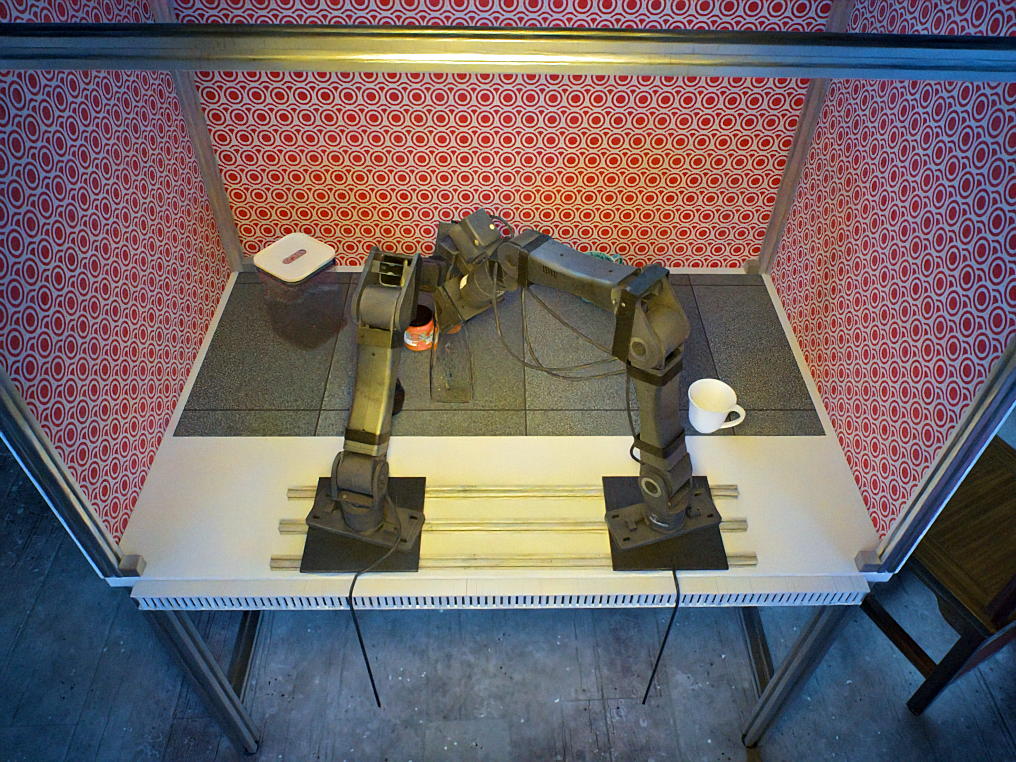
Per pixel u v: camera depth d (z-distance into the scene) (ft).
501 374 5.120
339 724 6.138
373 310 3.714
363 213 5.632
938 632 6.818
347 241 5.805
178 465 4.518
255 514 4.281
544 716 6.225
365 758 5.959
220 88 4.937
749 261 5.971
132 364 4.281
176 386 4.870
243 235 5.746
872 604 6.389
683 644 6.694
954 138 3.544
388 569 3.953
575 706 6.289
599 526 4.195
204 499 4.347
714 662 6.580
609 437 4.749
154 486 4.404
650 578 4.056
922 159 3.817
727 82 4.979
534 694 6.351
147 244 4.461
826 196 4.951
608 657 6.594
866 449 4.408
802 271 5.348
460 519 4.208
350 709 6.231
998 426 3.242
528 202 5.594
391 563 3.978
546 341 5.368
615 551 4.060
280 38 2.038
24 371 3.296
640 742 6.090
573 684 6.419
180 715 6.158
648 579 4.051
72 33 2.028
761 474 4.564
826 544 4.218
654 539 4.082
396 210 5.620
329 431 4.726
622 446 4.699
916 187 3.873
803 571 4.093
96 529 3.753
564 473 4.538
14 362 3.227
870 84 4.353
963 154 3.475
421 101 5.031
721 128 5.208
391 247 5.852
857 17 4.507
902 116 4.006
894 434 4.094
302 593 3.949
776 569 4.099
